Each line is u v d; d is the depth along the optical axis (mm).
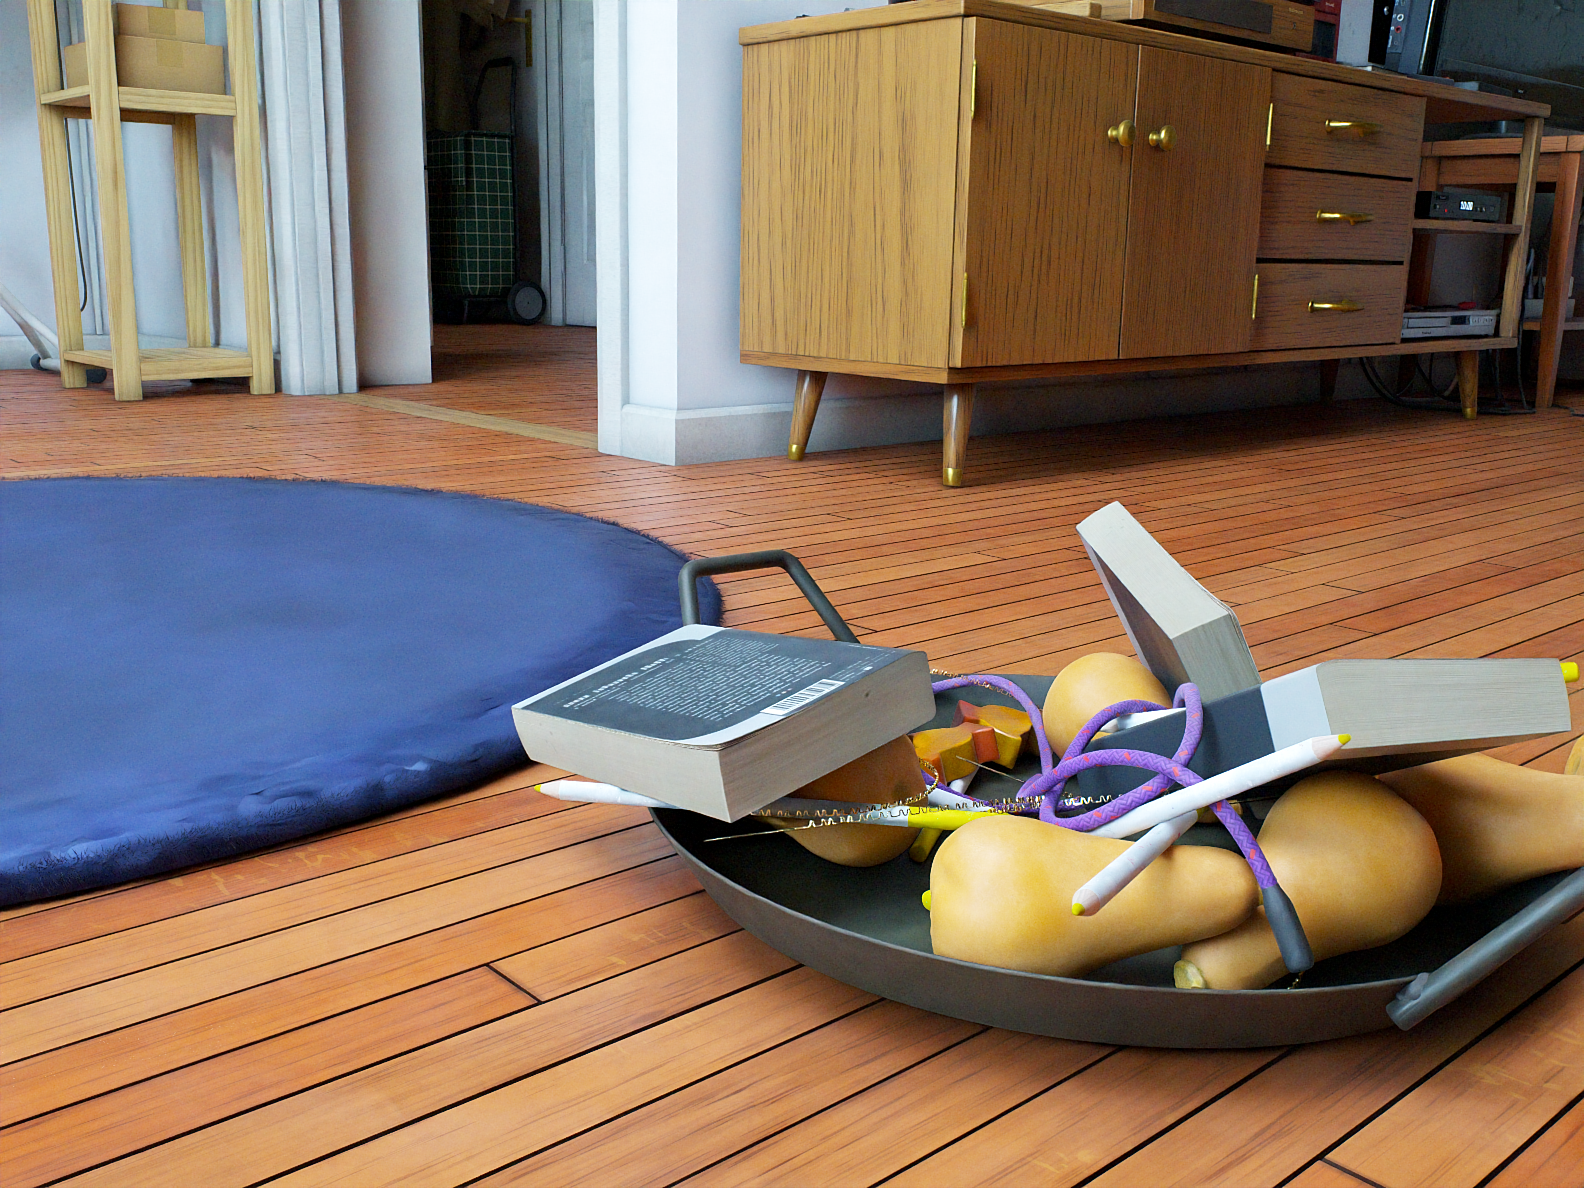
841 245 1809
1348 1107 497
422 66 2961
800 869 658
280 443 2106
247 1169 453
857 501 1701
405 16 2901
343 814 716
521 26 5420
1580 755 719
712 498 1703
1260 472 1993
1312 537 1527
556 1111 487
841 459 2045
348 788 726
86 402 2593
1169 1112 492
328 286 2763
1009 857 520
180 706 831
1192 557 1413
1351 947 560
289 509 1456
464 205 5288
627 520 1555
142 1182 446
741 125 1943
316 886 654
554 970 582
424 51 5661
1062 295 1796
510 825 729
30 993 556
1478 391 3339
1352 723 514
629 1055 521
